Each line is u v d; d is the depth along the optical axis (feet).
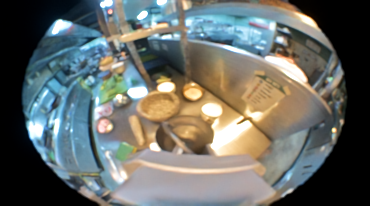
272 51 3.955
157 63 2.237
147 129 1.286
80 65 6.943
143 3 0.784
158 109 1.416
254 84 0.888
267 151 2.503
